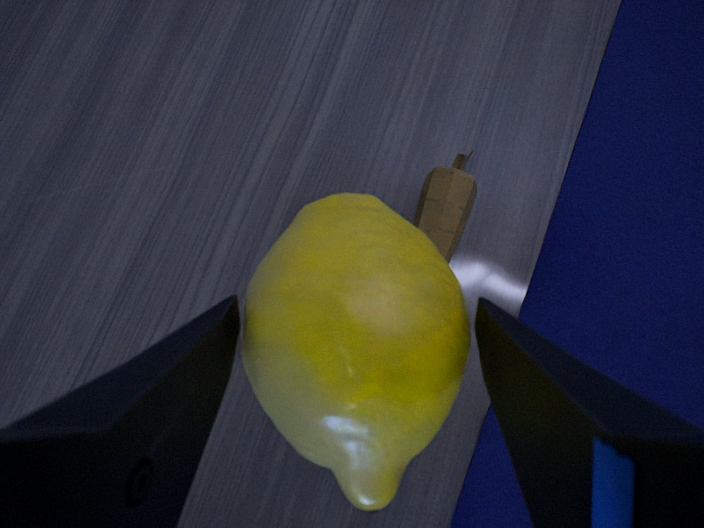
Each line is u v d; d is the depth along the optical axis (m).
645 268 0.273
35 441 0.057
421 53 0.330
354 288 0.106
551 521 0.089
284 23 0.349
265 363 0.111
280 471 0.265
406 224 0.128
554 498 0.088
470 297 0.281
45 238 0.319
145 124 0.337
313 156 0.317
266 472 0.266
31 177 0.334
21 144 0.342
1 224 0.326
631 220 0.282
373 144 0.315
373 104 0.323
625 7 0.322
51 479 0.061
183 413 0.095
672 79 0.304
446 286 0.117
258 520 0.259
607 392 0.082
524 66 0.320
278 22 0.350
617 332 0.265
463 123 0.313
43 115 0.347
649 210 0.282
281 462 0.266
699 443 0.055
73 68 0.357
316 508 0.258
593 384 0.084
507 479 0.250
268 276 0.117
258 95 0.334
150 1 0.367
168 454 0.090
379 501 0.109
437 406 0.110
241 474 0.267
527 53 0.322
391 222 0.125
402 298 0.107
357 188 0.307
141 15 0.364
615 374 0.259
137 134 0.335
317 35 0.343
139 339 0.294
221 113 0.333
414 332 0.106
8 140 0.345
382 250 0.113
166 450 0.090
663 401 0.253
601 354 0.263
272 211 0.309
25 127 0.346
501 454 0.254
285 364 0.107
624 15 0.320
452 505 0.252
